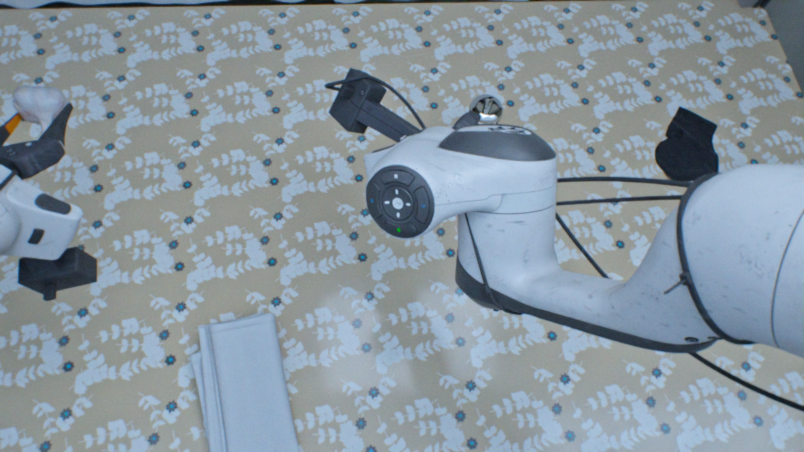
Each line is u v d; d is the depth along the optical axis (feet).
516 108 3.537
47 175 3.170
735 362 2.946
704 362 1.508
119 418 2.671
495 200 1.534
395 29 3.747
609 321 1.315
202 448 2.638
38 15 3.632
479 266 1.626
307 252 3.066
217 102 3.433
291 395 2.757
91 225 3.062
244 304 2.929
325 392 2.771
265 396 2.606
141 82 3.463
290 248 3.071
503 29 3.799
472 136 1.578
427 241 3.132
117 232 3.054
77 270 1.965
